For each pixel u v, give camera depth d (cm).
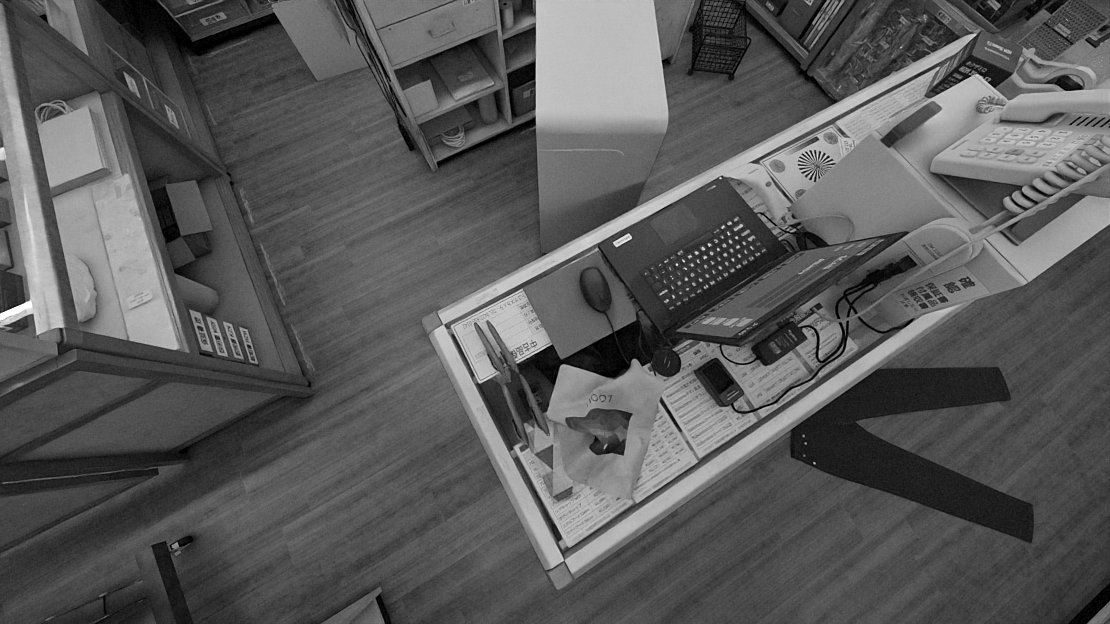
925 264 68.3
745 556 150.5
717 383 78.1
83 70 133.0
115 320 114.3
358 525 151.7
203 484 155.3
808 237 89.8
